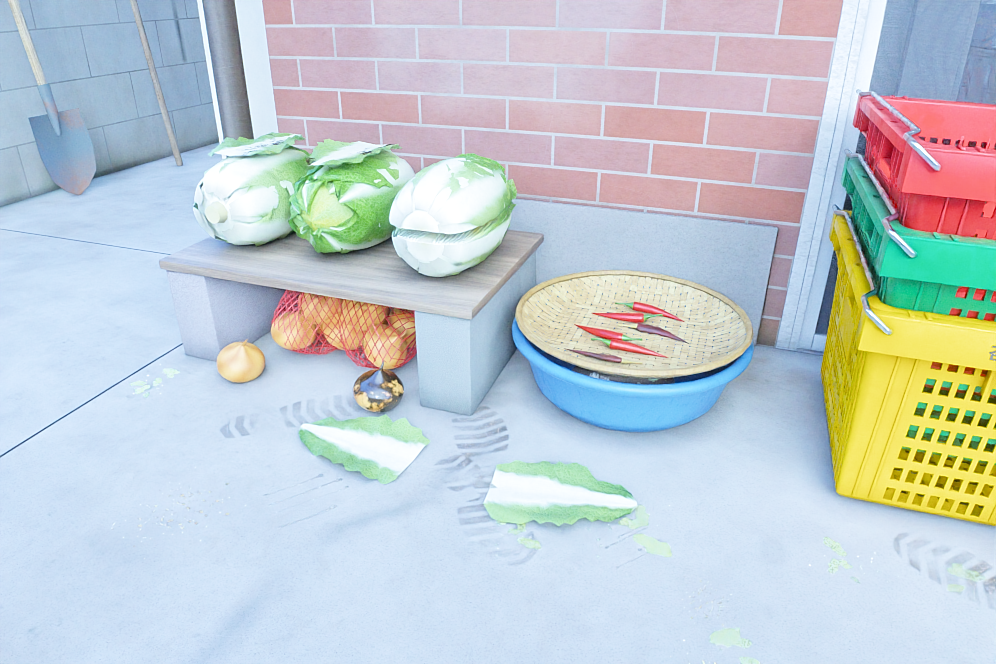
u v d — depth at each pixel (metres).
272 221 1.270
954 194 0.705
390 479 1.007
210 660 0.728
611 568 0.855
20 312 1.536
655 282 1.336
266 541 0.894
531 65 1.316
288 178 1.297
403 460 1.051
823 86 1.156
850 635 0.757
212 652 0.737
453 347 1.110
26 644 0.736
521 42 1.303
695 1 1.168
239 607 0.794
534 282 1.432
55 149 2.361
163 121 2.977
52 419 1.144
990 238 0.742
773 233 1.282
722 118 1.237
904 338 0.788
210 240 1.354
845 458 0.931
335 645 0.749
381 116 1.474
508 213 1.331
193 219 2.174
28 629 0.754
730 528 0.919
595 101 1.304
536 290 1.271
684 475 1.022
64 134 2.392
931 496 0.956
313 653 0.739
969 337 0.761
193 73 3.093
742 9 1.148
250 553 0.874
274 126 1.767
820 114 1.177
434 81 1.398
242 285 1.341
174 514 0.937
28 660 0.717
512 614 0.791
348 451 1.064
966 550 0.872
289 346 1.301
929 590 0.813
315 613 0.789
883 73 1.183
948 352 0.777
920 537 0.897
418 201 1.079
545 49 1.294
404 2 1.347
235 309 1.333
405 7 1.351
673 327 1.222
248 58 1.706
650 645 0.751
